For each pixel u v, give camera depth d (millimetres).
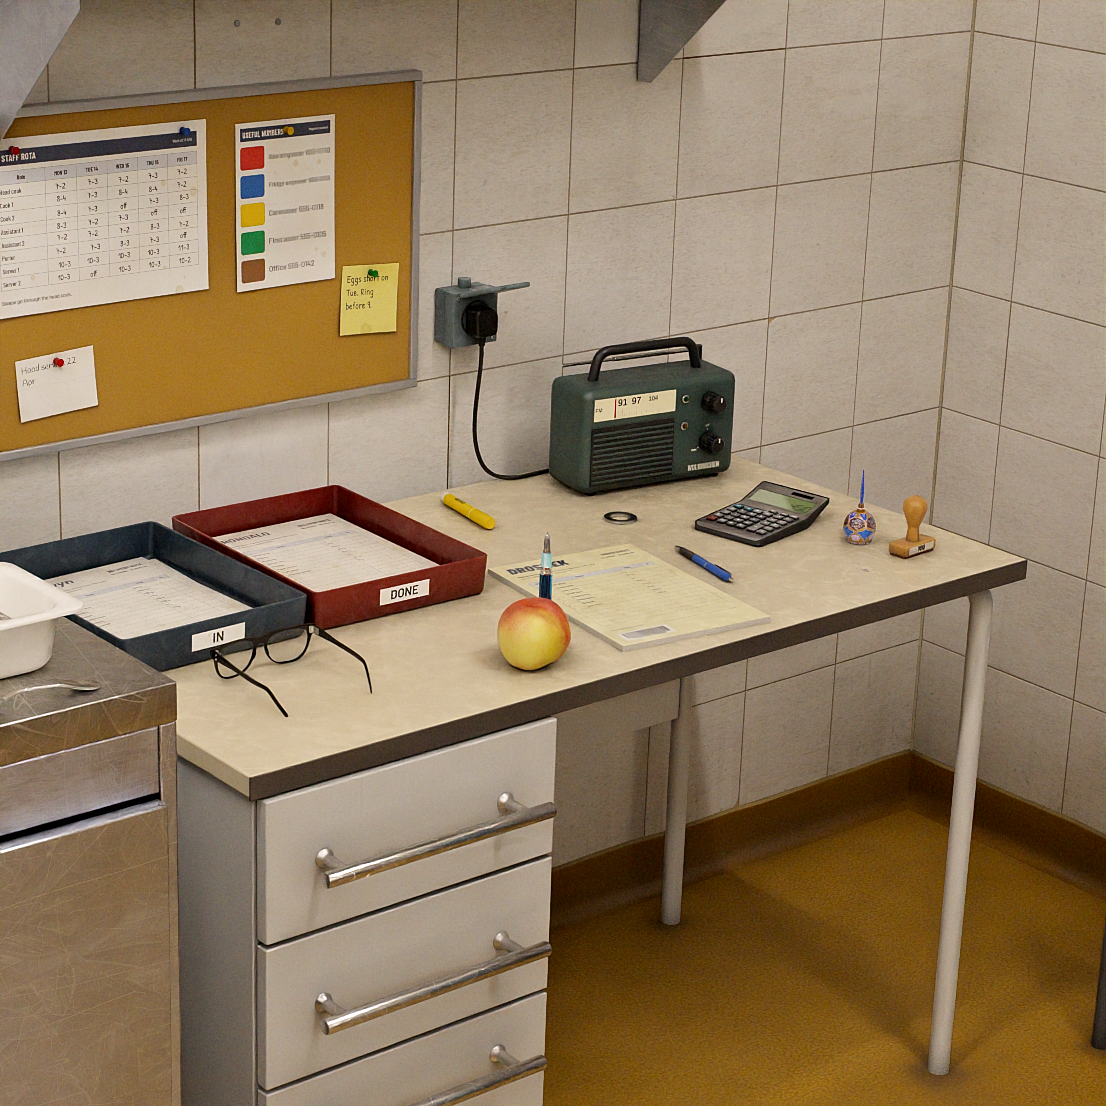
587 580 3233
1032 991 3868
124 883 2503
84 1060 2531
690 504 3553
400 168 3425
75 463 3251
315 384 3433
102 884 2486
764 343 3971
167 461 3338
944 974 3583
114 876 2493
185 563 3209
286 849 2713
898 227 4091
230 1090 2841
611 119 3655
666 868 4002
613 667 2983
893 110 4012
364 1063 2868
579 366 3744
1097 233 3962
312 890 2751
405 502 3519
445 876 2869
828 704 4299
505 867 2938
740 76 3789
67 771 2450
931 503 4323
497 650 3020
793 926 4037
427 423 3593
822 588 3256
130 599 3105
